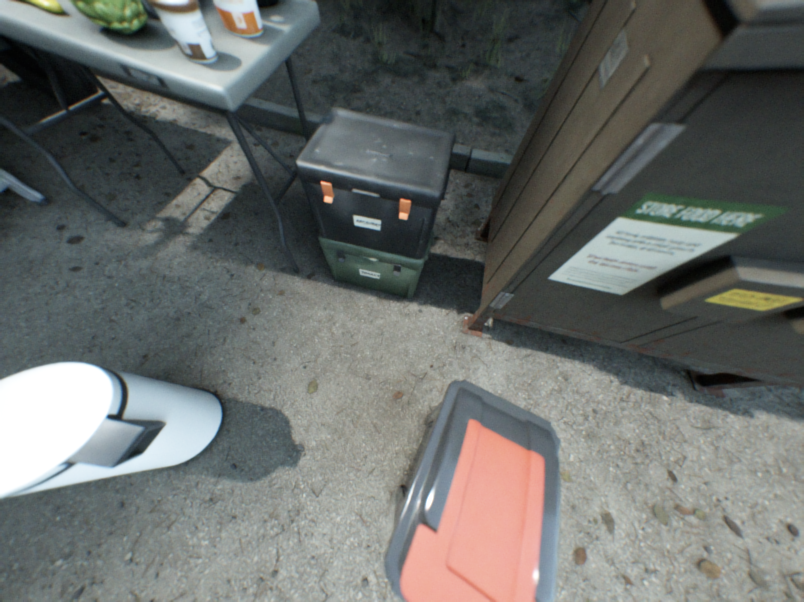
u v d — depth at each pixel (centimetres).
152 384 70.4
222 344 108.0
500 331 118.0
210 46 61.0
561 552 82.8
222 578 76.3
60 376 58.6
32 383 57.7
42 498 83.8
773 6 29.8
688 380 111.8
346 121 84.2
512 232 84.9
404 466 90.5
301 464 89.2
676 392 109.1
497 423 54.1
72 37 60.4
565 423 100.5
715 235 52.3
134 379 66.3
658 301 70.3
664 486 93.2
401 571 42.7
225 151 168.4
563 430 99.2
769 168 42.7
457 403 55.2
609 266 63.6
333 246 101.2
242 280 123.5
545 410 102.3
